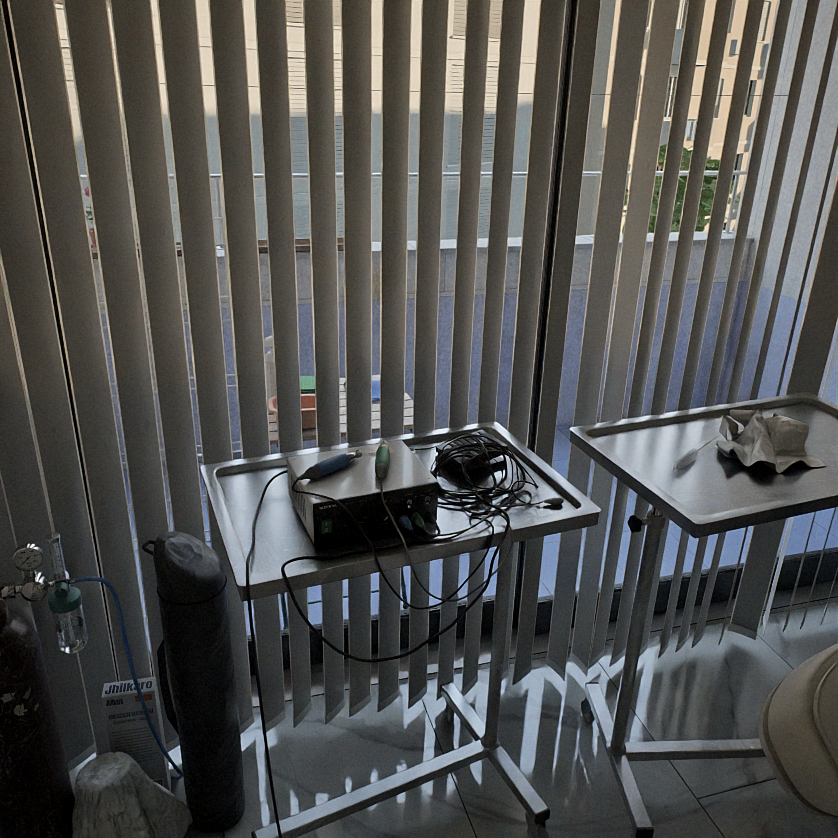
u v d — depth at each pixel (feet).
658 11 5.568
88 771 5.710
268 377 7.990
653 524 5.602
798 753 3.393
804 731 3.394
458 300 5.873
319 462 4.812
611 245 6.055
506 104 5.429
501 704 7.555
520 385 6.374
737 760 6.999
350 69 5.022
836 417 6.544
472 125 5.417
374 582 9.279
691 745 6.614
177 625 5.341
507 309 12.470
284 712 7.168
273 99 4.973
